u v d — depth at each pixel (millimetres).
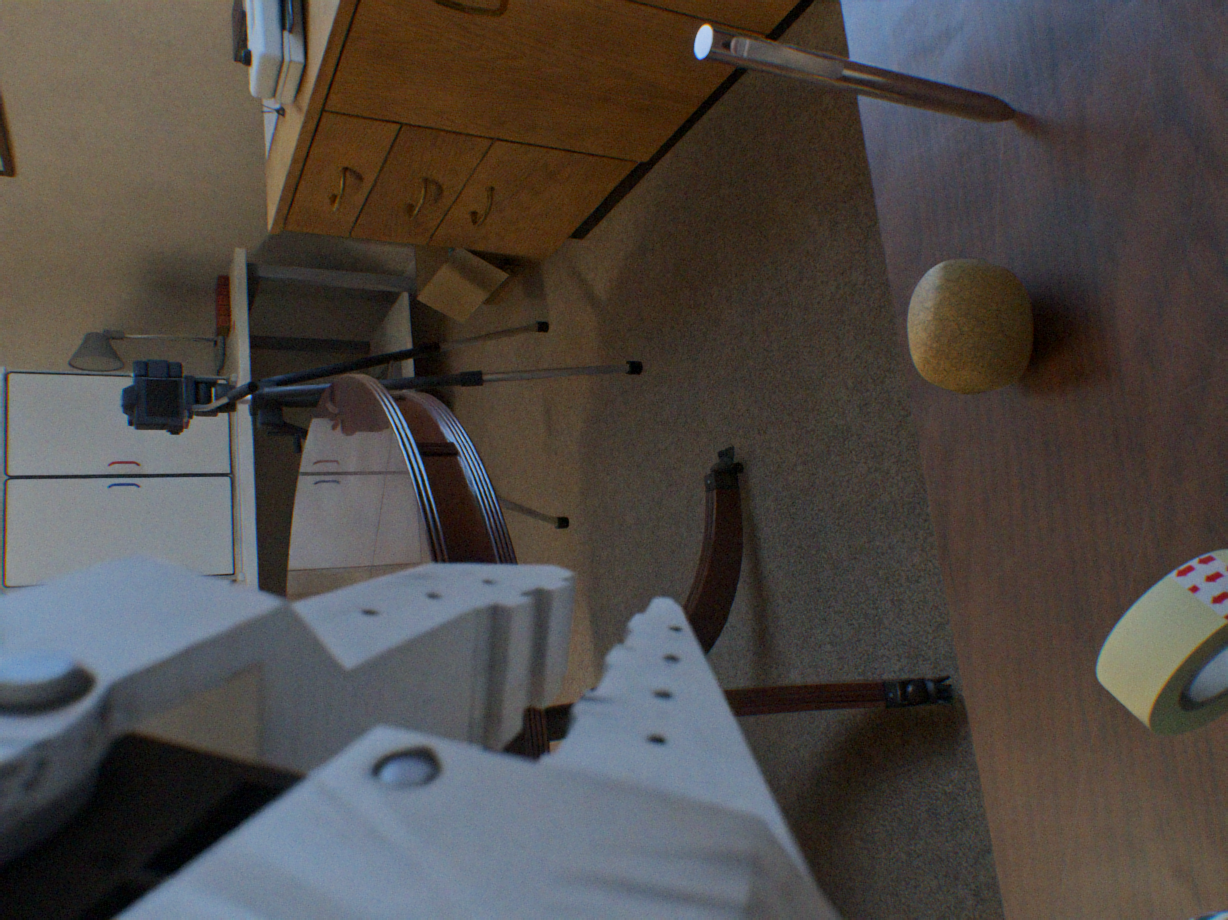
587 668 2348
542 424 2587
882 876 1441
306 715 80
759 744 1715
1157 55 313
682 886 52
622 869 53
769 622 1685
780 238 1649
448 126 1710
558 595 120
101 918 53
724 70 1636
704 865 54
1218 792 298
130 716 62
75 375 2551
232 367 2883
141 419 1875
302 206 1935
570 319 2420
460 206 2008
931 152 400
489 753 63
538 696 122
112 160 2583
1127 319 323
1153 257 315
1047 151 350
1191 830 305
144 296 3352
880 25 426
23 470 2447
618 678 94
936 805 1344
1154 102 314
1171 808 311
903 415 1393
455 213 2036
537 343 2613
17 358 3129
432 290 2689
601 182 1974
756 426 1715
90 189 2714
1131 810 323
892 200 420
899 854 1409
